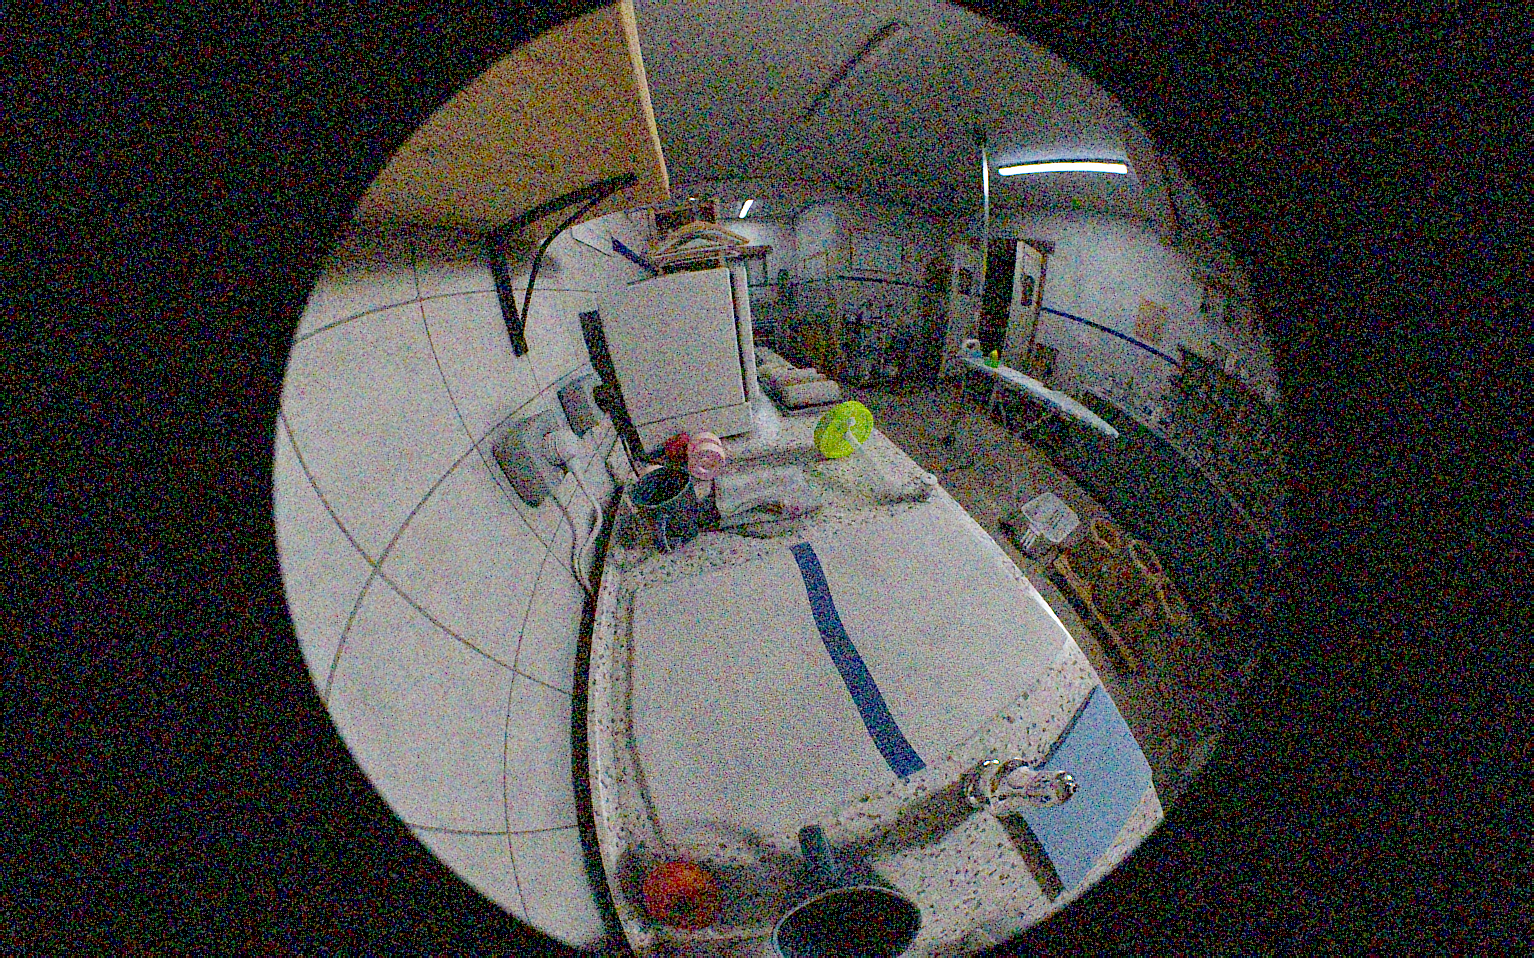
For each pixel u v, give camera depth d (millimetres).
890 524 374
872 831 96
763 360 1241
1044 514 1333
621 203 191
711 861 76
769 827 107
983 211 950
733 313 442
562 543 272
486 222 82
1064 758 79
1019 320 1889
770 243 3447
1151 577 432
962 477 1827
